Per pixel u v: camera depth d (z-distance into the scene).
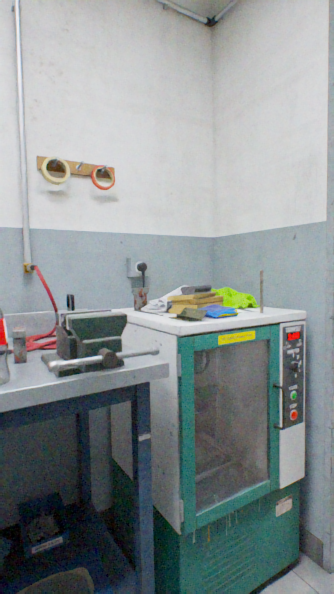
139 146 1.510
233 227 1.631
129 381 0.812
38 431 1.335
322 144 1.225
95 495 1.473
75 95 1.354
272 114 1.405
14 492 1.298
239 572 1.135
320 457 1.293
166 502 1.052
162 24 1.544
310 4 1.238
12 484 1.293
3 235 1.240
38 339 1.181
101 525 1.238
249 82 1.502
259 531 1.178
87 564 1.057
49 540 1.130
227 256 1.676
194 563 1.032
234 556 1.118
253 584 1.174
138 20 1.481
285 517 1.249
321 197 1.238
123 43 1.450
